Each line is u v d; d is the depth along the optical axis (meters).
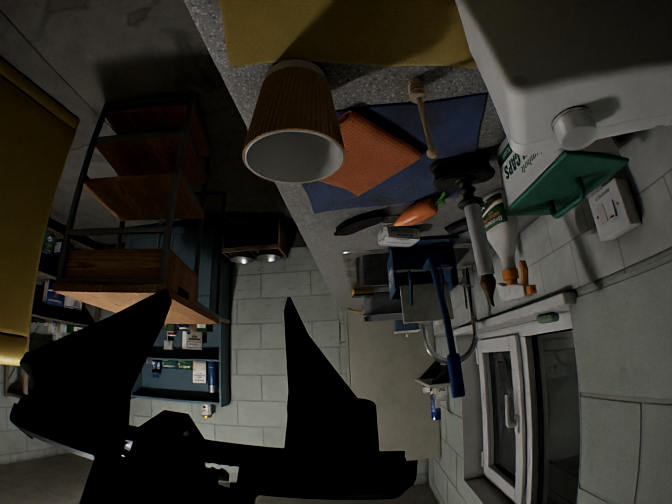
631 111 0.166
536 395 0.984
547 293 0.710
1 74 0.860
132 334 0.137
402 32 0.276
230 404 2.596
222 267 2.757
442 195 0.601
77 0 0.758
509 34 0.180
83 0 0.769
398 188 0.597
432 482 2.085
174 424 0.094
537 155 0.352
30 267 1.116
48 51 0.928
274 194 2.428
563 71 0.156
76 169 1.816
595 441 0.481
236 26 0.261
